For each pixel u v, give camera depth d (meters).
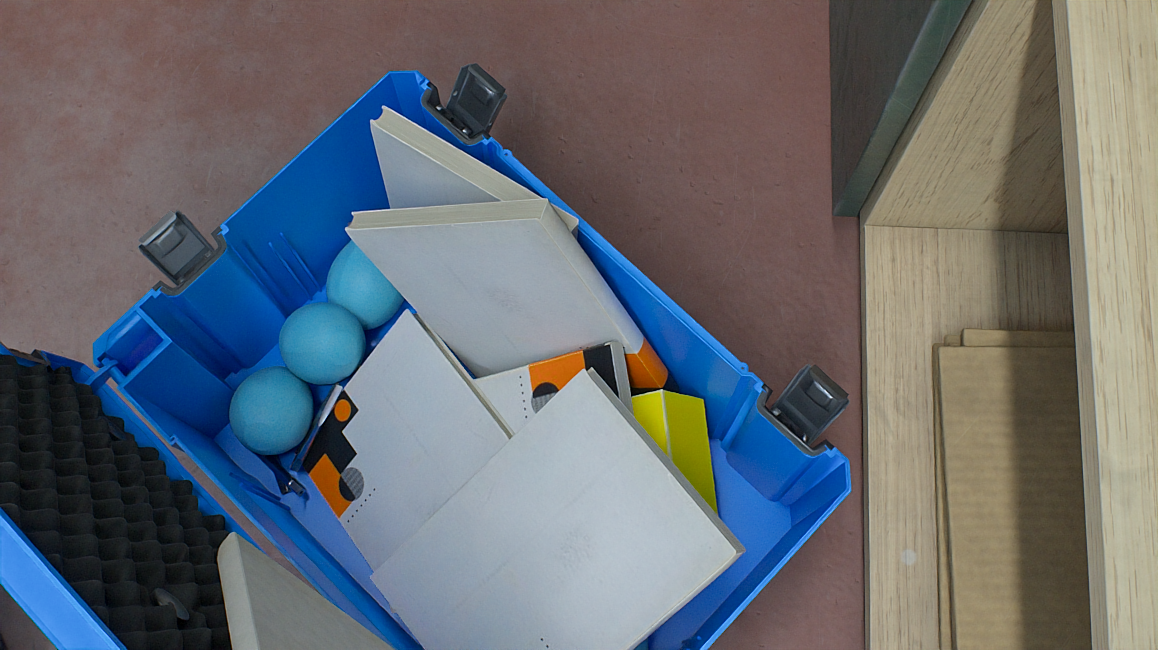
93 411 0.759
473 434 0.878
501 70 1.065
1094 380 0.491
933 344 0.868
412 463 0.903
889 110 0.761
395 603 0.862
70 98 1.061
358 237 0.833
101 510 0.642
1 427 0.611
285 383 0.930
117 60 1.070
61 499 0.612
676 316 0.807
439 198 0.865
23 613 0.944
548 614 0.820
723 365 0.808
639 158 1.043
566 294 0.825
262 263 0.904
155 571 0.619
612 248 0.823
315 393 0.987
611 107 1.056
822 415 0.807
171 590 0.628
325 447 0.946
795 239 1.023
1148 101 0.523
